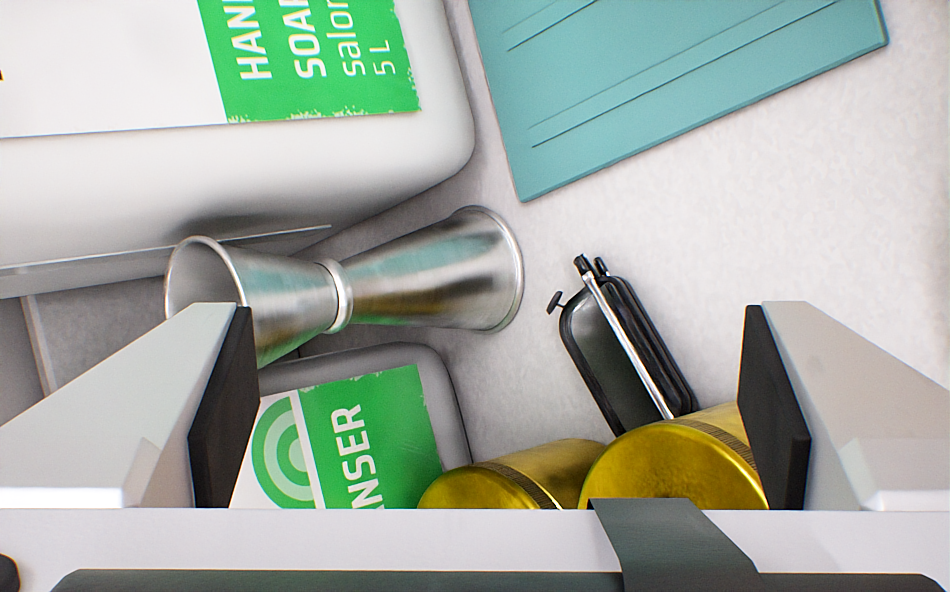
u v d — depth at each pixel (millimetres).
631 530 96
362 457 459
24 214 363
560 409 462
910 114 349
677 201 410
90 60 370
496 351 481
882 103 354
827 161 369
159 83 382
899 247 357
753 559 106
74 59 368
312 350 565
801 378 149
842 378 149
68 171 364
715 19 384
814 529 110
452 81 455
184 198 394
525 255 462
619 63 412
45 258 415
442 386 489
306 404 449
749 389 169
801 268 381
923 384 147
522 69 443
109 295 522
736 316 400
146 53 382
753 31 374
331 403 455
